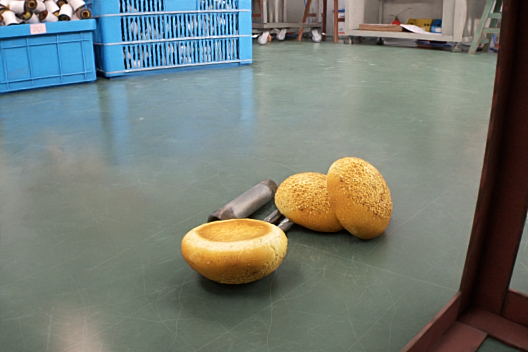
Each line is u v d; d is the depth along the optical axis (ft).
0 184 1.712
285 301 0.978
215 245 0.962
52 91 4.185
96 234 1.295
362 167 1.230
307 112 2.887
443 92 3.680
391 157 1.957
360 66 5.596
